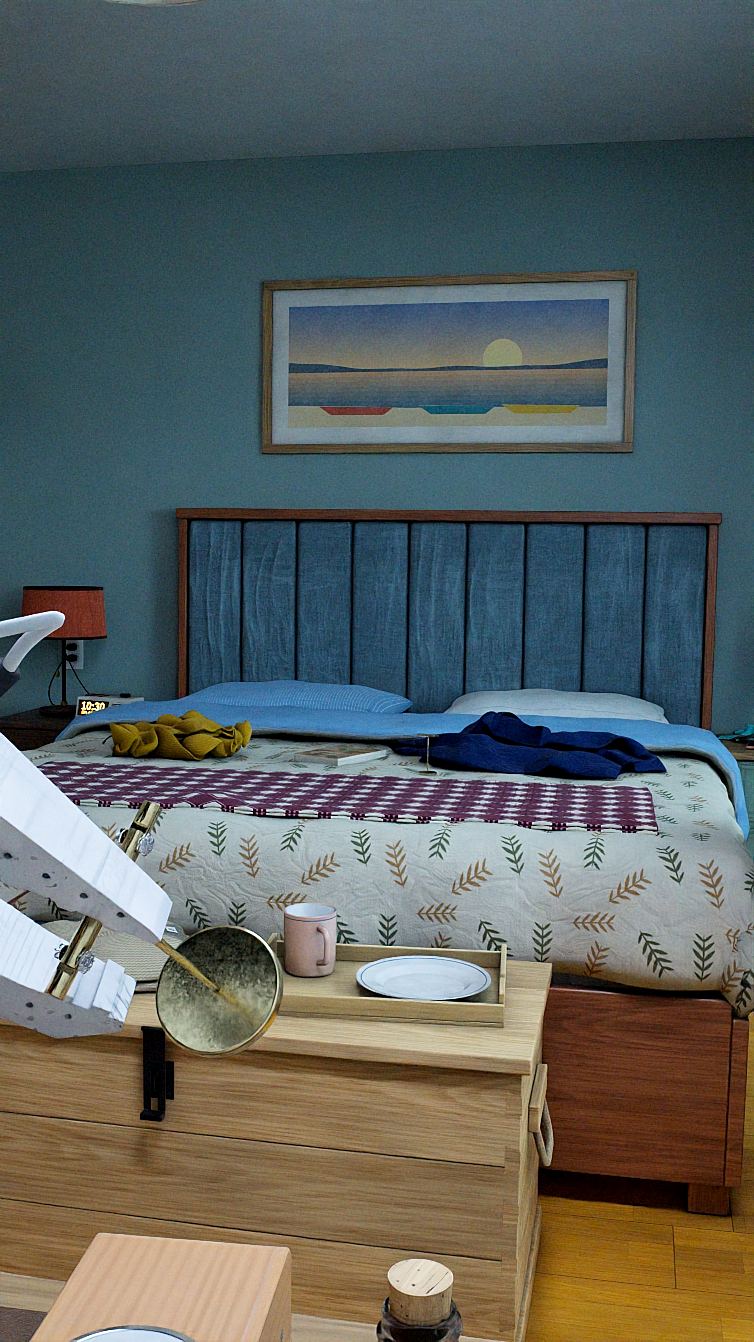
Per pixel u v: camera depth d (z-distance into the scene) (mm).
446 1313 292
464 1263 1703
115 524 4376
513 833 2204
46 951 330
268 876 2216
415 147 4044
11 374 4407
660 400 3988
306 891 2194
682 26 3074
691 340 3955
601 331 3998
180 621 4268
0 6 3013
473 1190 1693
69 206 4317
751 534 3966
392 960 1975
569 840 2179
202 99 3637
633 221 3960
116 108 3717
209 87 3542
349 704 3703
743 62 3289
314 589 4164
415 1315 288
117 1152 1791
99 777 2652
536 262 4028
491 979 1887
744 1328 1831
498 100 3611
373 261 4129
